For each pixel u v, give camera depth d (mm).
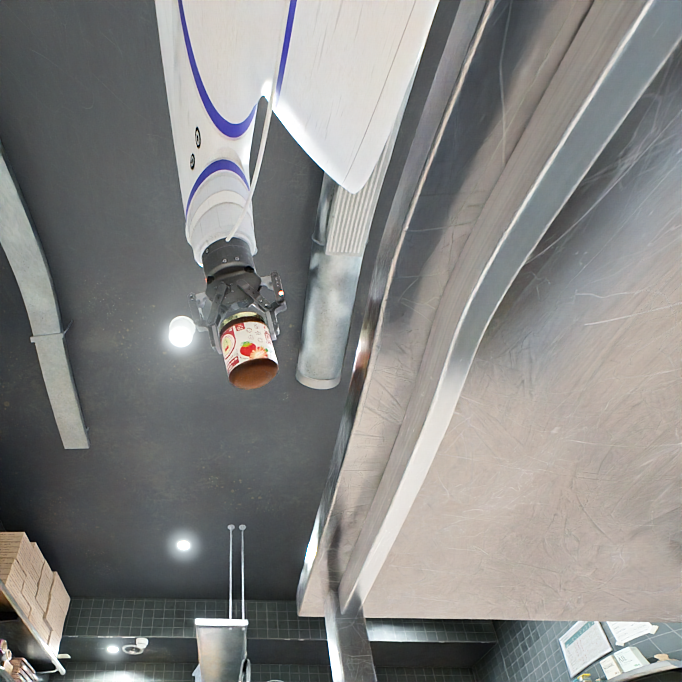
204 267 574
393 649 4276
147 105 1573
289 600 4350
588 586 543
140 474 3029
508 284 227
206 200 533
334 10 467
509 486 407
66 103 1597
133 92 1567
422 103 1603
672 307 287
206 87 500
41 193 1708
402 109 1355
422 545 487
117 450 2860
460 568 521
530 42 216
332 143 504
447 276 252
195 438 2781
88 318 2101
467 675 4568
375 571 462
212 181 528
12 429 2694
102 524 3452
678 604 580
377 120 494
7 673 2873
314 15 468
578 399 321
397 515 392
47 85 1591
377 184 1415
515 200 214
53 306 1867
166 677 4497
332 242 1507
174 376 2428
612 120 204
